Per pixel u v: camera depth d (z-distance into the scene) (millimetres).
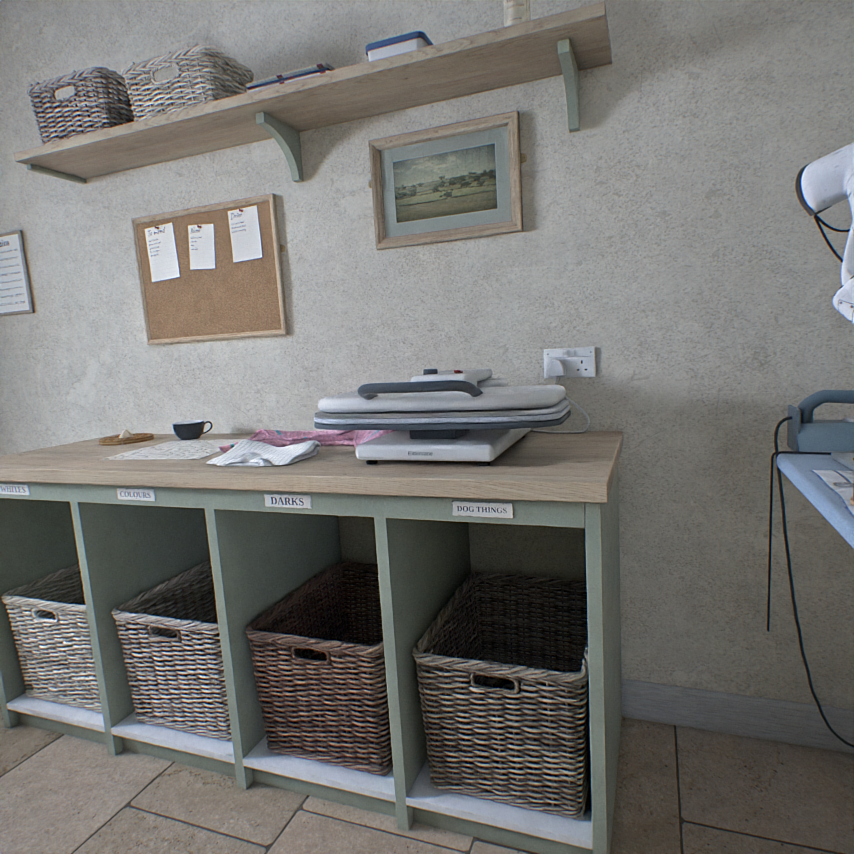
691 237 1539
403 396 1359
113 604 1752
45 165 2042
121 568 1779
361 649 1408
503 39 1383
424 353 1850
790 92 1417
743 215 1490
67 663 1834
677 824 1390
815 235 1443
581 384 1695
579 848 1296
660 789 1499
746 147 1465
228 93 1778
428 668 1356
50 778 1676
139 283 2184
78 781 1657
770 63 1422
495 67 1519
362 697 1446
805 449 1257
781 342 1504
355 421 1385
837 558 1535
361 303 1900
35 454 1921
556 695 1260
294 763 1545
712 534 1633
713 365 1567
